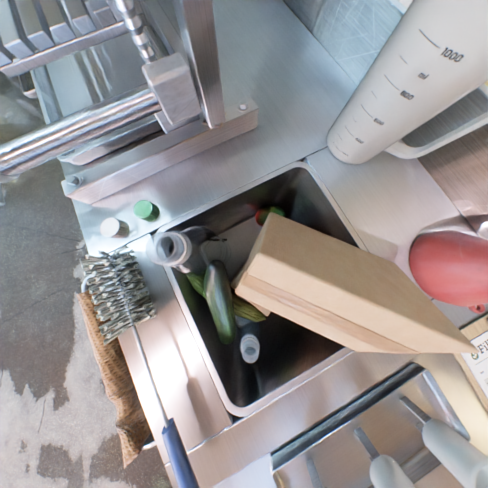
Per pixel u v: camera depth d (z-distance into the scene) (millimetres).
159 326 166
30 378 919
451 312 167
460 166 169
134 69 227
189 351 161
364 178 196
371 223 185
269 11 254
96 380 917
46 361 936
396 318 91
